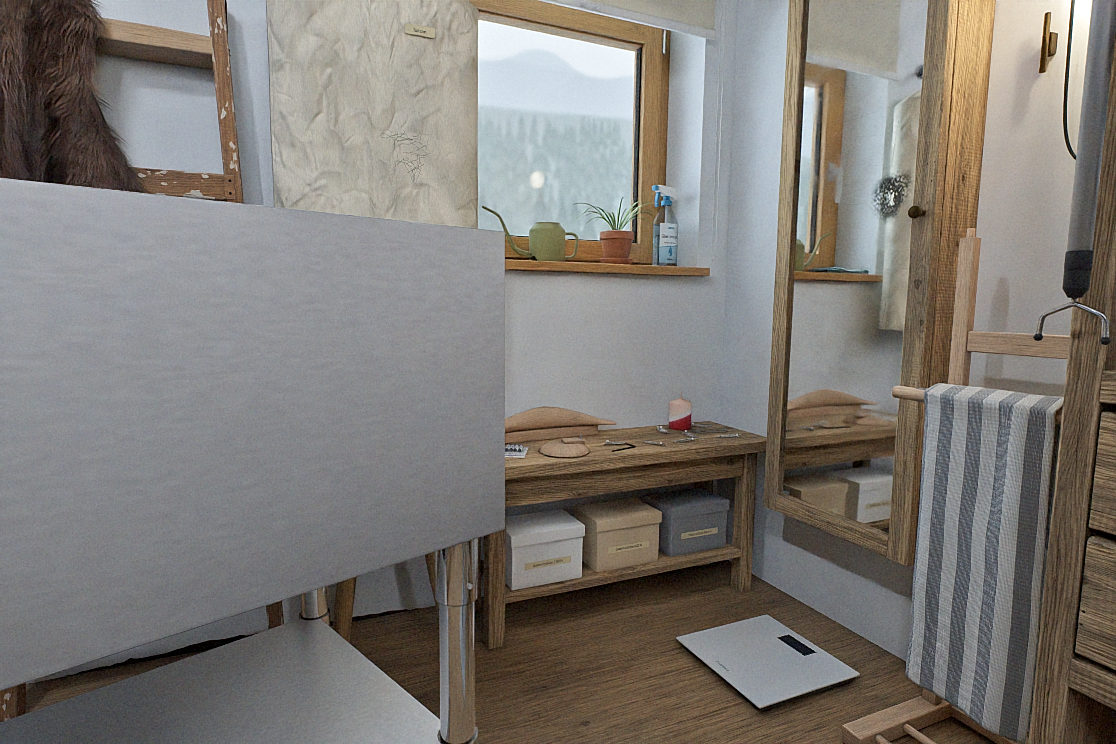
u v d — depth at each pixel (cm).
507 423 173.3
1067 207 120.0
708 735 126.9
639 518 175.1
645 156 211.6
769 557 195.4
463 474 66.1
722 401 213.2
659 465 174.1
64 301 41.8
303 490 54.2
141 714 76.8
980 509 107.3
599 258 208.4
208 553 49.3
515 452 164.3
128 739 72.5
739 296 203.9
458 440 65.3
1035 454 99.1
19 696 126.7
